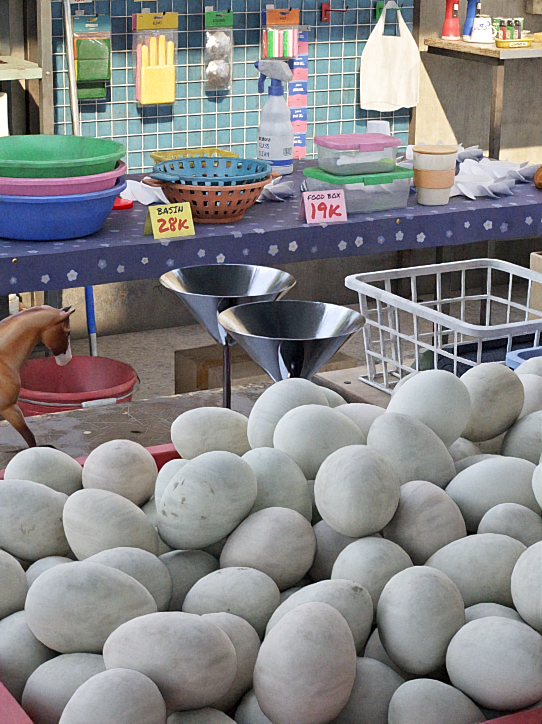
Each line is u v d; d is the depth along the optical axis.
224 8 5.109
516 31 5.234
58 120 4.939
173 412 1.658
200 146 5.181
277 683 0.759
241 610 0.851
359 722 0.795
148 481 1.010
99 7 4.912
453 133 5.695
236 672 0.812
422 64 5.564
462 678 0.784
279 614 0.830
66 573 0.825
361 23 5.356
